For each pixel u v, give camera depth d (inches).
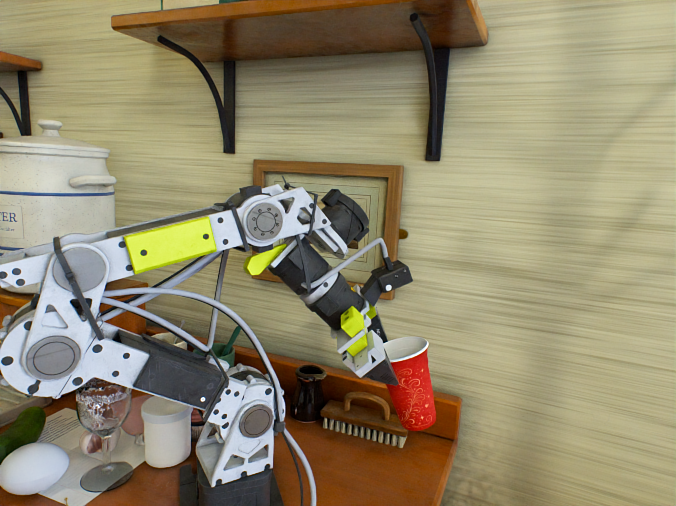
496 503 32.33
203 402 20.07
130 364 18.40
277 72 34.43
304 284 21.93
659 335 26.99
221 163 37.60
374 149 32.26
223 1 28.42
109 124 41.87
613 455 28.89
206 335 40.82
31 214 32.92
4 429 29.92
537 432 30.52
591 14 26.14
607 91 26.33
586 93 26.74
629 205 26.67
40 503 23.71
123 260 17.59
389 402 32.37
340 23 25.43
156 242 17.90
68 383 17.37
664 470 27.89
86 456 27.49
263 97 35.20
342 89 32.58
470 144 29.66
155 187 40.77
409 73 30.57
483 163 29.50
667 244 26.21
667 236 26.16
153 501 24.13
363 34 27.20
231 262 38.60
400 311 33.17
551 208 28.30
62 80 43.42
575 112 27.09
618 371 28.10
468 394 32.03
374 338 21.78
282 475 26.60
